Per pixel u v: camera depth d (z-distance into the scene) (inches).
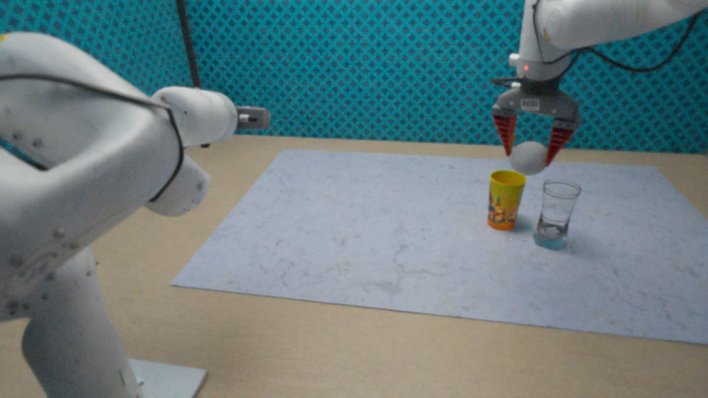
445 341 28.99
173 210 20.27
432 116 57.65
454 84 55.10
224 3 55.44
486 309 31.31
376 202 45.36
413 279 34.43
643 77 50.74
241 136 63.84
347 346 28.85
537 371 26.72
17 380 27.21
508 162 53.08
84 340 19.77
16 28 35.13
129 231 42.01
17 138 11.24
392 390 25.84
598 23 21.71
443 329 29.92
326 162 54.58
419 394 25.55
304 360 27.94
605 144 55.29
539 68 26.14
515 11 49.84
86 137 11.15
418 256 37.04
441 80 55.16
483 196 45.84
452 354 28.03
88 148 11.08
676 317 30.12
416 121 58.40
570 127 27.51
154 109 12.23
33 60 11.22
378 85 56.95
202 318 31.49
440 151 56.93
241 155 57.62
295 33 55.64
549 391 25.48
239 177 51.79
